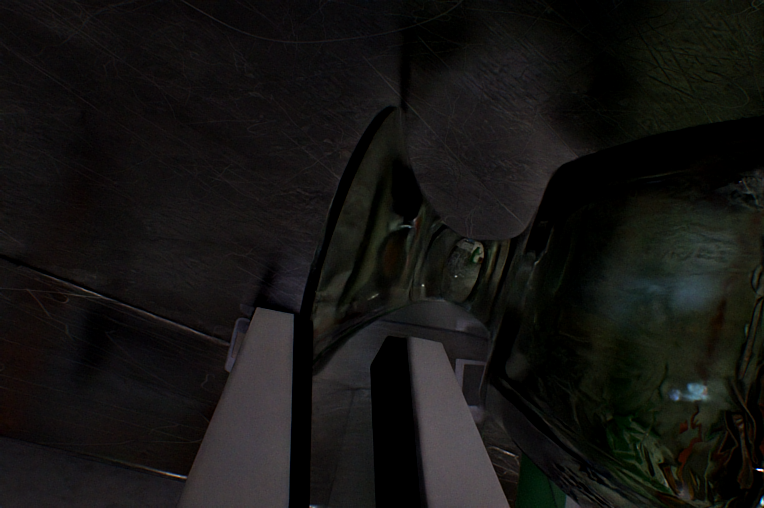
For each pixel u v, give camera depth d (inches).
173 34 11.35
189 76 12.23
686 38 9.88
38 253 20.58
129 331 23.27
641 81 10.72
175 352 24.19
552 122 11.86
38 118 14.16
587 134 12.01
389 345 3.55
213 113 13.08
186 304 22.63
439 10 10.05
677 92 10.83
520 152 12.73
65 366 21.93
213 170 14.91
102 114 13.68
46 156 15.47
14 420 20.93
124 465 22.87
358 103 12.17
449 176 13.76
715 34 9.75
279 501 2.82
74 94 13.24
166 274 20.58
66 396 21.87
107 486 23.60
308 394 3.23
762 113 10.98
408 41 10.68
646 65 10.42
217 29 11.08
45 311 21.72
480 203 14.48
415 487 3.09
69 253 20.23
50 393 21.60
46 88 13.21
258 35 11.06
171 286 21.39
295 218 16.28
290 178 14.72
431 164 13.48
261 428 3.01
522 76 10.98
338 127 12.87
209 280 20.50
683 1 9.34
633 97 11.05
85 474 23.20
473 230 15.53
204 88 12.46
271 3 10.42
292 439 3.07
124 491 23.93
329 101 12.24
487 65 10.88
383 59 11.10
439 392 3.41
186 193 16.00
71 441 21.85
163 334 23.98
